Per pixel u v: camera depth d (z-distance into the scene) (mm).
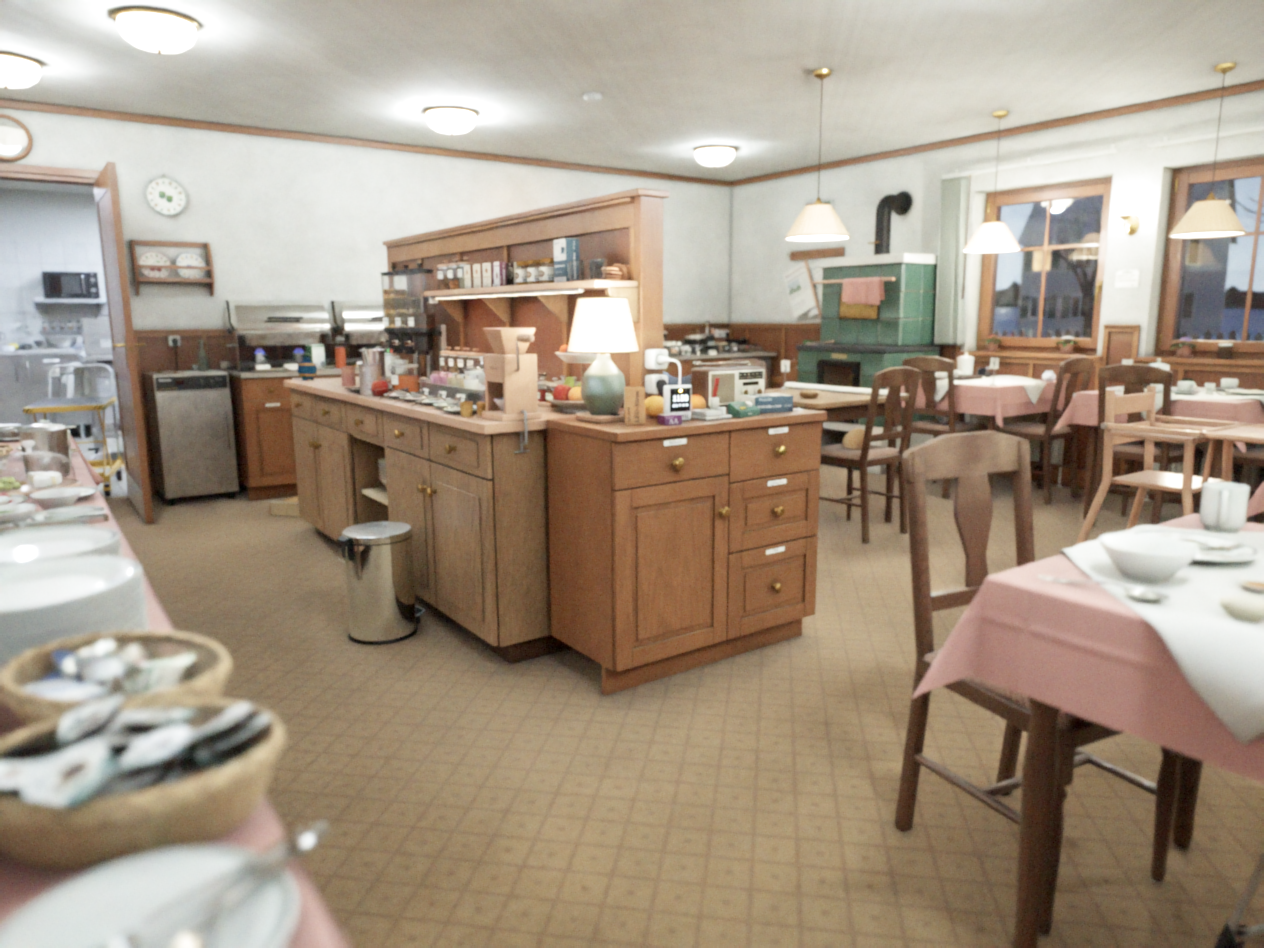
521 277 3466
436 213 6826
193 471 5605
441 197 6831
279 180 6127
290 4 3634
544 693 2780
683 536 2775
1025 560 2049
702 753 2393
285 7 3669
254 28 3932
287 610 3583
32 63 4373
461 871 1889
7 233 8730
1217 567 1524
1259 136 4956
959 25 3946
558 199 7435
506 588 2925
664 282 8215
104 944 595
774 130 6160
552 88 4994
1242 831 2019
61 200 8950
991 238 5668
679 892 1816
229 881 672
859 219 7310
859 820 2071
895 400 4550
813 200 7697
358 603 3187
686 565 2800
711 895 1806
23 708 866
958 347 6651
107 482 6422
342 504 4166
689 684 2841
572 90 5040
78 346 9192
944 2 3654
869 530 4860
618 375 2781
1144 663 1278
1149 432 3253
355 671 2961
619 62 4490
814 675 2907
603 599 2705
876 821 2067
